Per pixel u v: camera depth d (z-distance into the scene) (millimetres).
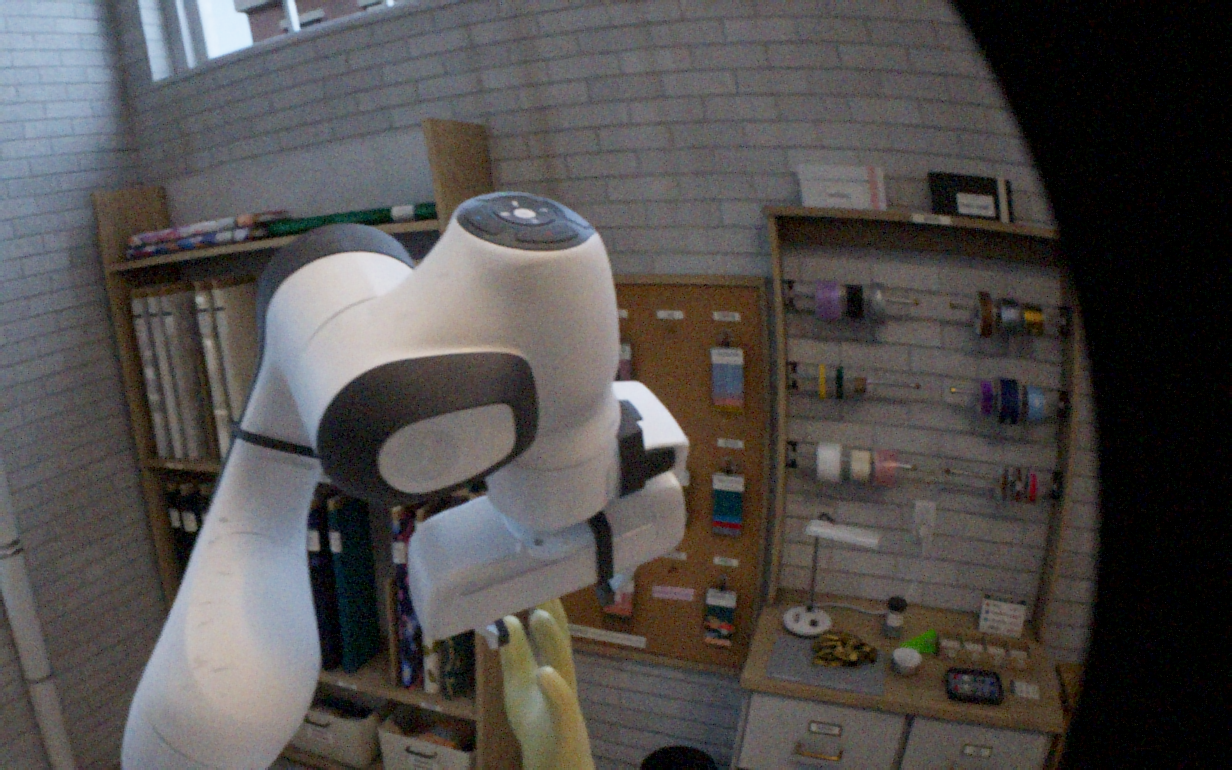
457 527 510
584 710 2422
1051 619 1157
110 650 3144
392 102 2232
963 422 1311
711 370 1819
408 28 2094
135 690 3252
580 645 2343
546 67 1861
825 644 1467
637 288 1901
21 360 2756
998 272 1117
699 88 1582
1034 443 1142
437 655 2455
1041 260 988
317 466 544
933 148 1154
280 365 483
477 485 472
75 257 2862
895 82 1165
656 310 1882
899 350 1412
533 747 639
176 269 3047
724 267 1719
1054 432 1082
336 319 408
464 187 1983
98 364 2983
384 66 2200
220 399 2718
